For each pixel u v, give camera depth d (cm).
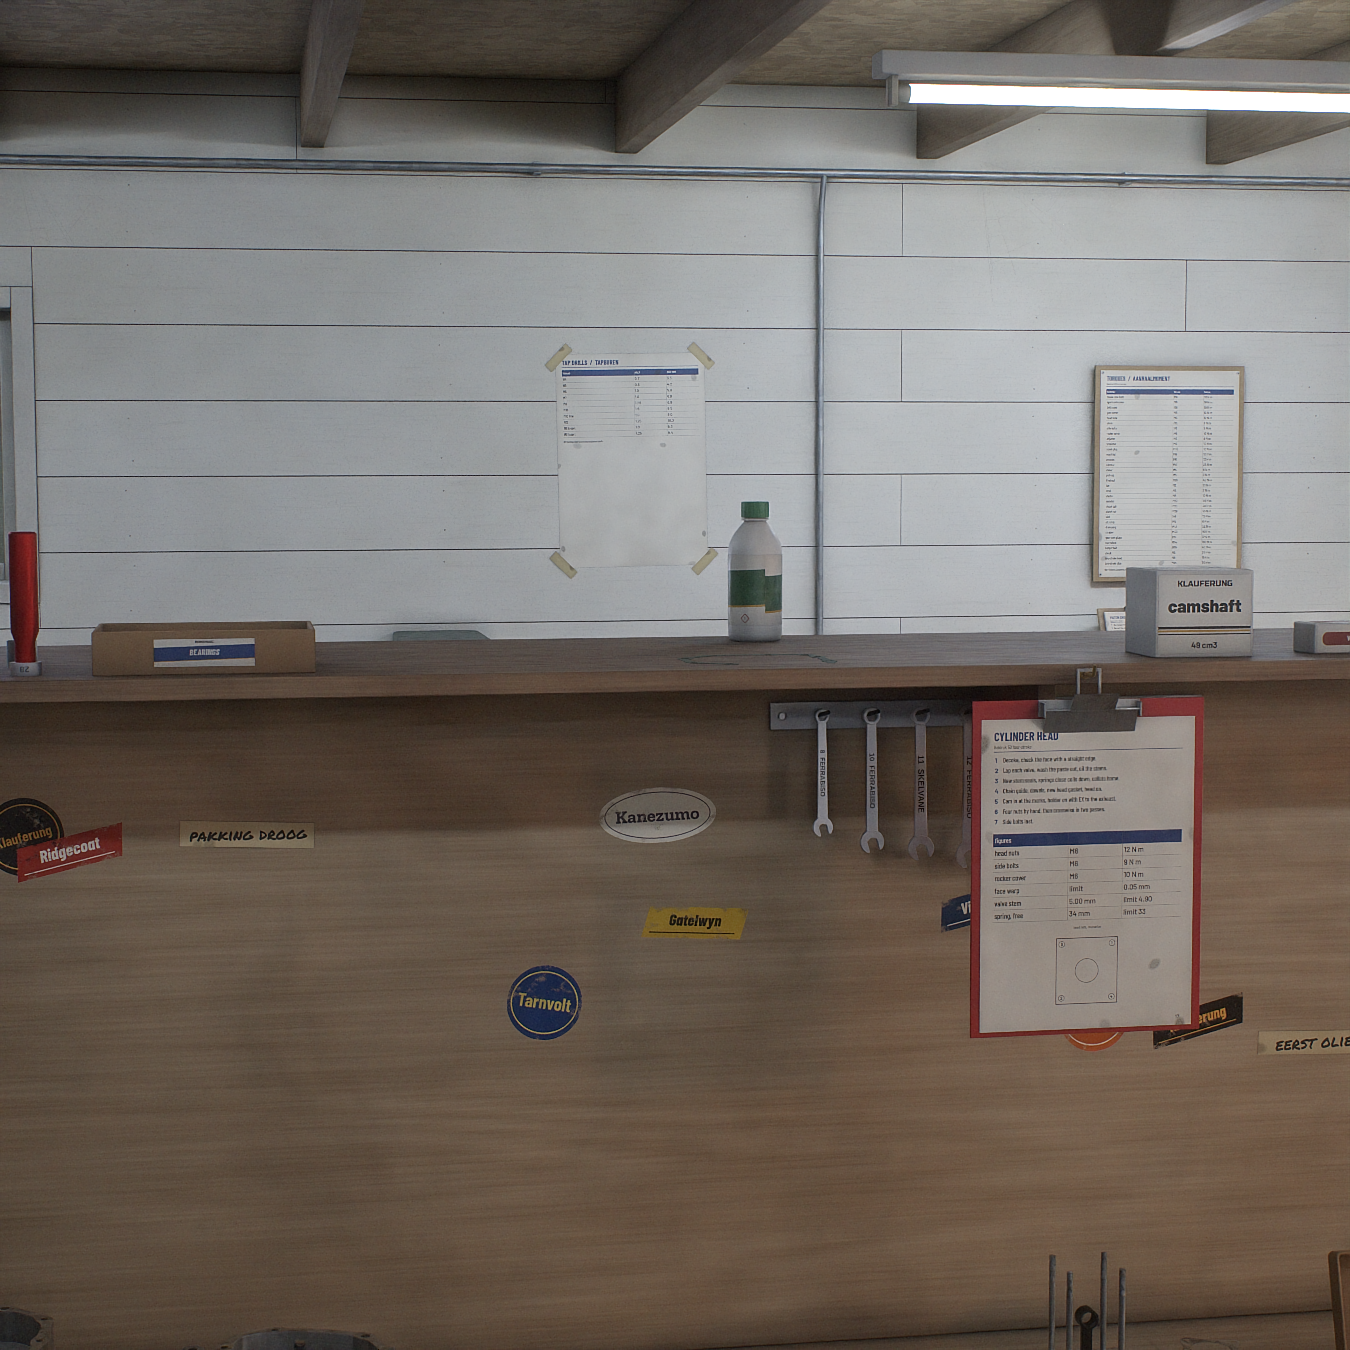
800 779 259.0
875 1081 263.0
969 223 512.6
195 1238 252.3
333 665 241.3
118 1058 249.6
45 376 484.4
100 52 462.5
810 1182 262.7
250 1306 253.8
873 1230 264.3
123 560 489.7
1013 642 270.2
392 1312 256.3
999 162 512.6
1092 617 523.9
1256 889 268.4
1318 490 530.0
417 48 459.0
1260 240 523.4
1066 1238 268.0
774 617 272.0
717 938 258.9
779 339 507.9
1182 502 522.6
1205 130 519.4
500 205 496.4
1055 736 239.5
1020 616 521.2
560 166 493.0
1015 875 240.0
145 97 483.3
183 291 487.5
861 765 260.0
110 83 482.0
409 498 498.0
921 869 262.0
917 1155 264.4
